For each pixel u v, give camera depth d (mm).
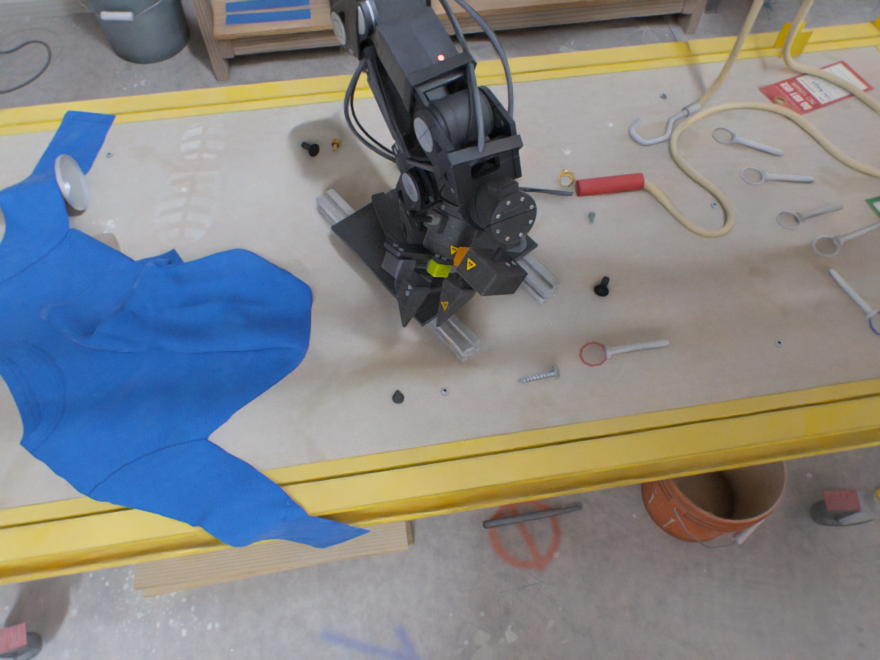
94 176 1050
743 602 1472
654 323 929
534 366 894
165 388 869
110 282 941
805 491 1595
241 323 900
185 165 1063
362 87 1153
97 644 1417
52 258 965
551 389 878
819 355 907
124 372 880
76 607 1452
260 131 1101
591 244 995
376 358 898
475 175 720
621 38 2402
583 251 989
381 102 776
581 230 1008
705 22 2451
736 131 1113
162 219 1010
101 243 966
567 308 940
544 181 1055
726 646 1428
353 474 825
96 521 787
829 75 1164
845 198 1044
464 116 696
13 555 767
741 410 865
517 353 904
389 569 1498
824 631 1445
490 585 1484
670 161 1078
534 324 926
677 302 946
